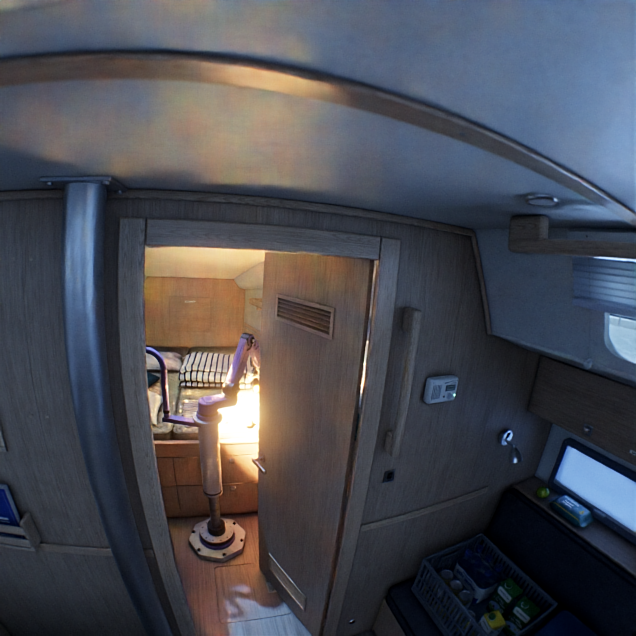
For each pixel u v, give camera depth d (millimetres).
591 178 296
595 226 534
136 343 678
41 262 588
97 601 754
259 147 374
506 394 1107
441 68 172
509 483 1259
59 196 567
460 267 926
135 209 639
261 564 1560
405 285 876
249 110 266
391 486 1007
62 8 102
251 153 399
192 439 1898
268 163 445
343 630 1150
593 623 630
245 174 514
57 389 642
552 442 1267
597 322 619
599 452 1023
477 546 1111
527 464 1278
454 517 1171
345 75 199
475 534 1268
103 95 212
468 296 955
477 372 1029
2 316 572
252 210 720
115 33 136
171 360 2832
